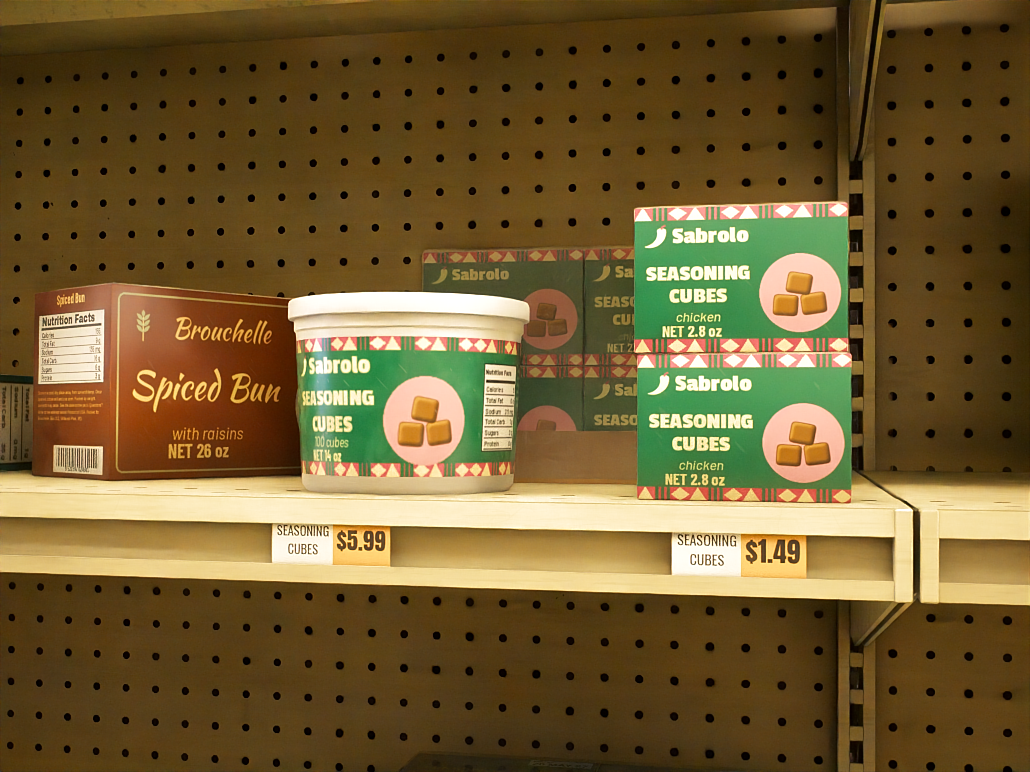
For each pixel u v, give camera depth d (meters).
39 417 0.738
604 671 0.953
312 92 1.011
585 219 0.964
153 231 1.036
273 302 0.765
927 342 0.912
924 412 0.911
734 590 0.509
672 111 0.953
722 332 0.544
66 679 1.041
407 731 0.982
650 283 0.550
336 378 0.583
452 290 0.708
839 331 0.534
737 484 0.541
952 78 0.914
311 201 1.009
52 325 0.730
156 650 1.025
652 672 0.945
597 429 0.690
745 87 0.943
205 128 1.029
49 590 1.046
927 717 0.906
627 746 0.948
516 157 0.976
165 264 1.033
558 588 0.524
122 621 1.032
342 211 1.004
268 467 0.760
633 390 0.687
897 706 0.910
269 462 0.761
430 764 0.900
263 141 1.018
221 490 0.604
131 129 1.042
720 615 0.937
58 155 1.055
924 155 0.916
